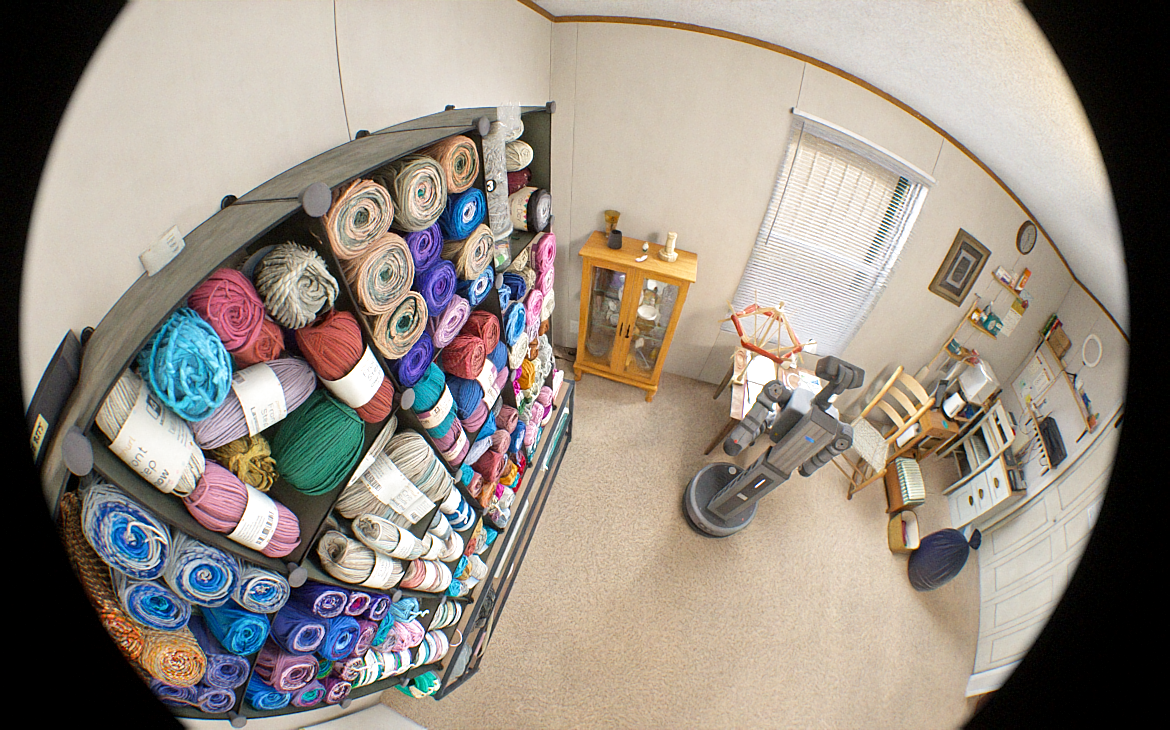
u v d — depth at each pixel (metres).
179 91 0.126
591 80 1.299
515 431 0.966
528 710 0.844
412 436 0.489
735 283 1.810
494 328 0.709
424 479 0.515
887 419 2.018
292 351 0.336
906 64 0.431
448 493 0.652
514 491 1.156
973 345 1.229
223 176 0.281
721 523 1.450
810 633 1.010
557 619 1.252
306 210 0.210
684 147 1.401
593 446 2.031
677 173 1.505
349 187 0.258
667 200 1.623
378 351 0.360
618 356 2.096
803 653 0.923
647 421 2.173
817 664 0.833
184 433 0.135
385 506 0.459
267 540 0.199
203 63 0.139
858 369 0.848
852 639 0.873
